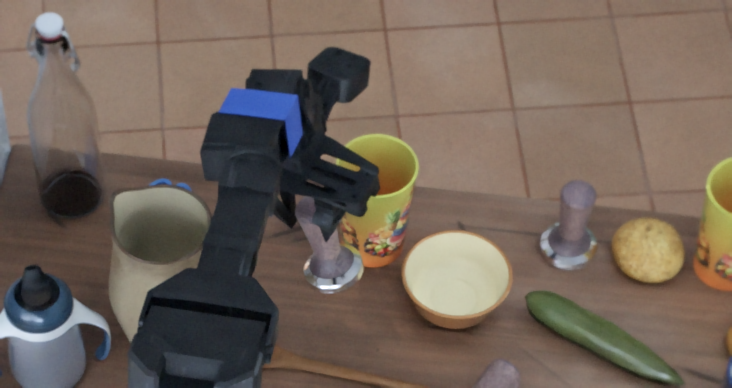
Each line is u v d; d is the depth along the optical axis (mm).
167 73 3558
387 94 3529
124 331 2014
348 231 2065
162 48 3590
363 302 2077
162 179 2158
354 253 1965
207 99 3525
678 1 3645
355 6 3643
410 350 2044
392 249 2082
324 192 1807
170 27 3617
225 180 1643
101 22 3624
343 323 2062
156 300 1555
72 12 3638
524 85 3539
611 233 2124
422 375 2027
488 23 3620
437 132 3482
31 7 3645
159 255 2043
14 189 2159
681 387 2018
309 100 1741
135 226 1980
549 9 3637
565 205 2034
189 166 2175
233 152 1664
